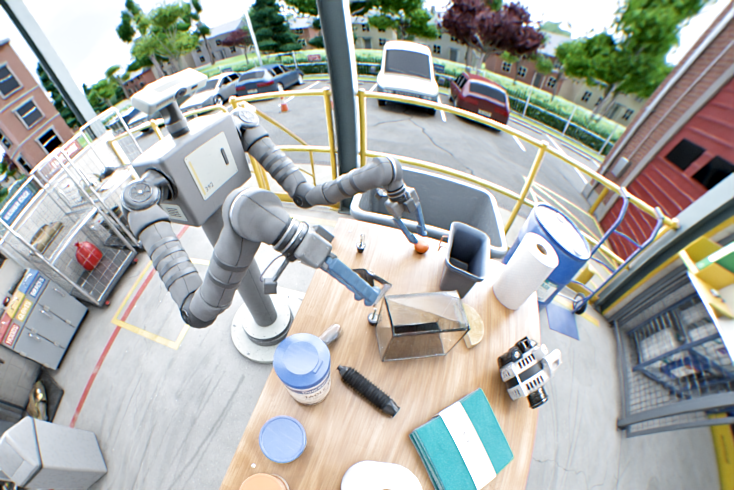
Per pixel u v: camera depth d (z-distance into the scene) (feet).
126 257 7.424
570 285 4.245
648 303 1.958
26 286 5.053
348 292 2.464
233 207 1.116
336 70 3.085
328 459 1.941
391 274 2.447
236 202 1.100
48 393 6.629
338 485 1.848
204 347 5.927
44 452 3.680
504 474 1.532
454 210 4.040
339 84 3.406
